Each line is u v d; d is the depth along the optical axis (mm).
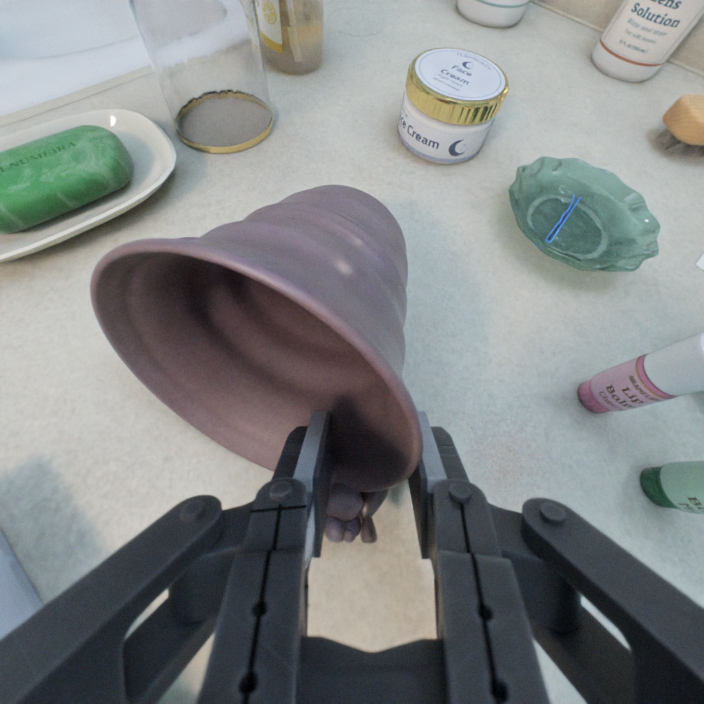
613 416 162
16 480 132
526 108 289
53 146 185
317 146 244
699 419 165
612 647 69
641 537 138
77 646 54
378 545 130
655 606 58
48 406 146
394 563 128
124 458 139
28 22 509
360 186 227
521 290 195
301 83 282
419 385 163
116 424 145
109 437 142
